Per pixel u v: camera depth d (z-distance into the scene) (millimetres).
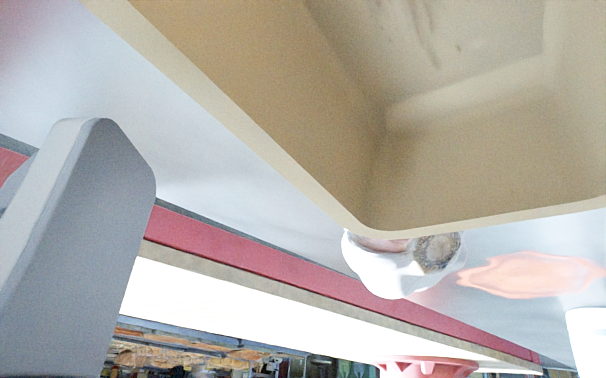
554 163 107
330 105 111
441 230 124
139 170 67
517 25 96
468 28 97
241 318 503
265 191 191
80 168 52
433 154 128
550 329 408
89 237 54
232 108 80
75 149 52
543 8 92
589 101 96
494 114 120
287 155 94
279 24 92
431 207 123
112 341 3364
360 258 148
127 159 63
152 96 136
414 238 142
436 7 93
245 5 83
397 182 133
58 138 53
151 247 309
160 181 192
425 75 112
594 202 101
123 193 62
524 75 109
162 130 154
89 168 54
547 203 105
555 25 94
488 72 109
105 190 57
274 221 223
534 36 98
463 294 321
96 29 112
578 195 101
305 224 223
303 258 3112
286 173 101
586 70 91
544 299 313
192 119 146
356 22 99
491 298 324
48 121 155
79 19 110
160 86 131
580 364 316
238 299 404
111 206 59
